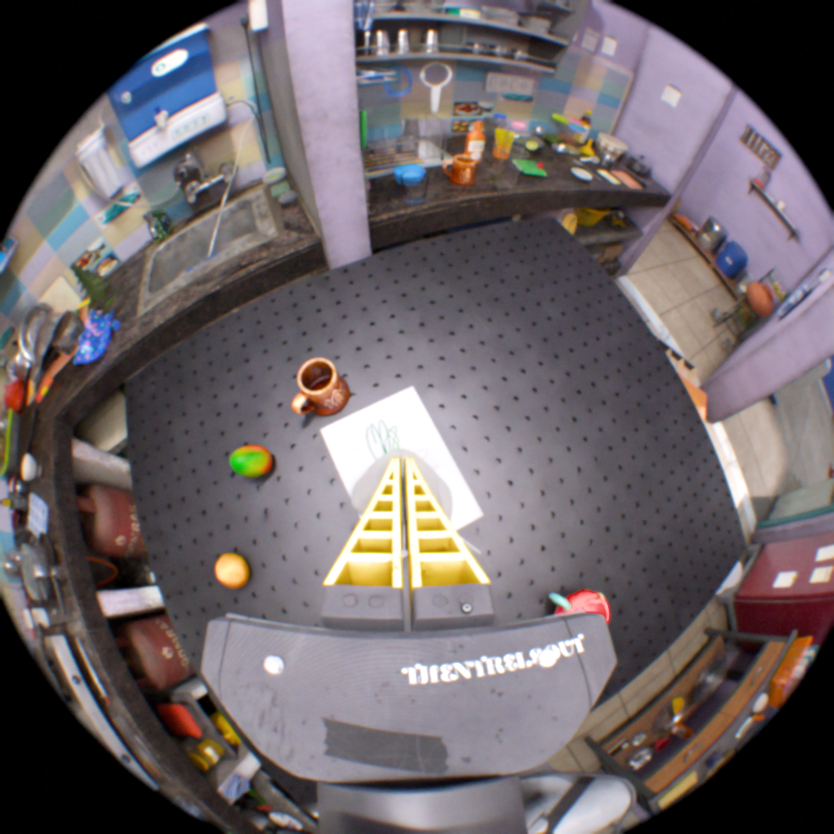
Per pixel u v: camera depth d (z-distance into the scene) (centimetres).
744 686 47.6
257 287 80.2
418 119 86.9
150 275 74.4
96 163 30.7
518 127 65.9
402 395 67.2
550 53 55.6
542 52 57.7
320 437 63.6
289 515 58.3
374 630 8.9
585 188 97.3
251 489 59.4
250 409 64.8
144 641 63.2
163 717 51.1
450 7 31.1
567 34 40.8
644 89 71.6
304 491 60.0
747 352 121.5
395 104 82.3
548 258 83.5
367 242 79.8
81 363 62.8
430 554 10.9
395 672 6.6
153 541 53.1
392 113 86.2
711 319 193.9
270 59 33.6
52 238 38.9
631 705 101.6
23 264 31.5
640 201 113.1
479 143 86.2
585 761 88.0
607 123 109.9
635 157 107.7
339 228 70.7
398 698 5.9
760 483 147.3
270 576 54.0
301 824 39.9
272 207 82.9
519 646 7.3
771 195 105.9
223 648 6.3
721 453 153.8
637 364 73.3
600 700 45.5
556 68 61.1
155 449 60.3
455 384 68.5
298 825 38.2
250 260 74.5
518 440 65.2
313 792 33.4
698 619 117.8
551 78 78.3
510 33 51.8
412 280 77.4
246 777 46.9
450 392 67.9
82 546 53.5
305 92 32.8
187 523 55.7
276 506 58.6
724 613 116.7
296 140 49.8
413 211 82.8
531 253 83.6
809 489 104.2
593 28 40.6
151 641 65.8
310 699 5.5
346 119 42.8
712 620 116.2
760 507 141.0
